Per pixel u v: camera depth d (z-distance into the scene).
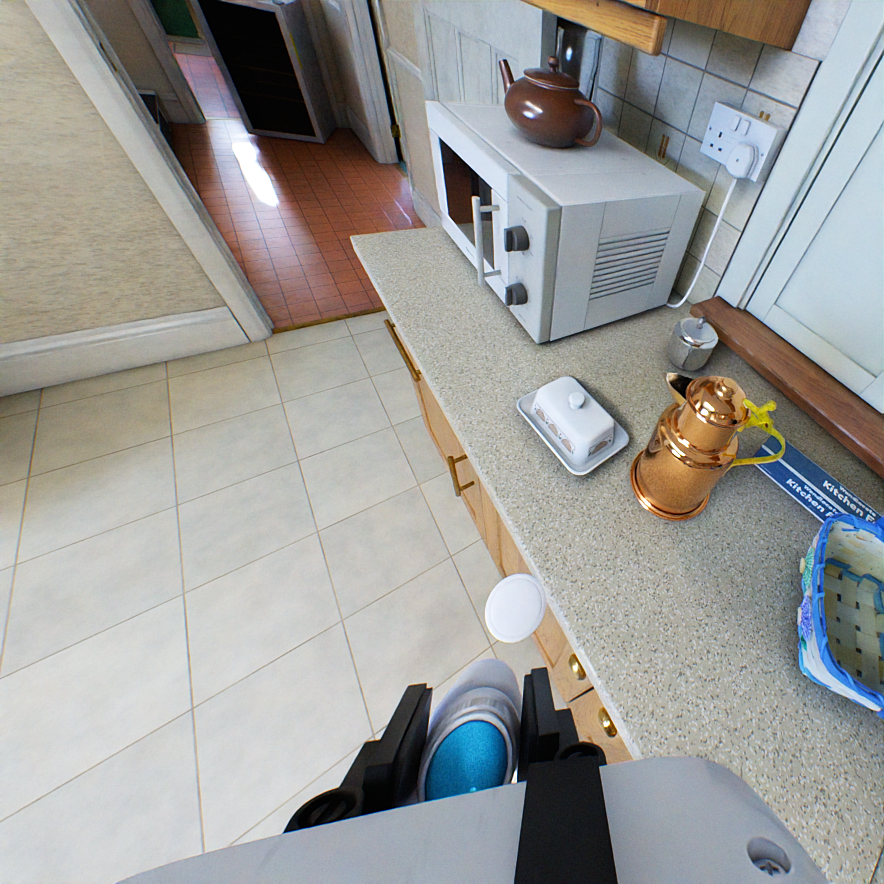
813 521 0.594
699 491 0.499
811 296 0.731
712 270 0.870
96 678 0.904
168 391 1.417
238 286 1.492
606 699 0.396
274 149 2.861
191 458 1.277
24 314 1.208
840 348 0.721
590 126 0.700
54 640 0.931
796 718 0.416
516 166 0.610
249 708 0.923
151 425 1.322
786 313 0.775
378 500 1.312
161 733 0.868
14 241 1.104
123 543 1.086
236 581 1.082
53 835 0.753
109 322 1.342
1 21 0.889
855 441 0.642
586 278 0.675
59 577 1.009
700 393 0.433
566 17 0.559
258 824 0.813
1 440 1.195
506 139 0.681
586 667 0.420
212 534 1.145
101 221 1.180
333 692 0.972
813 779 0.384
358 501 1.296
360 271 2.115
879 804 0.382
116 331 1.360
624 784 0.061
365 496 1.312
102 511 1.126
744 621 0.472
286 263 2.031
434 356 0.659
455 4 1.077
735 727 0.399
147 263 1.303
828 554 0.522
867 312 0.664
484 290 0.815
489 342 0.711
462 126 0.684
